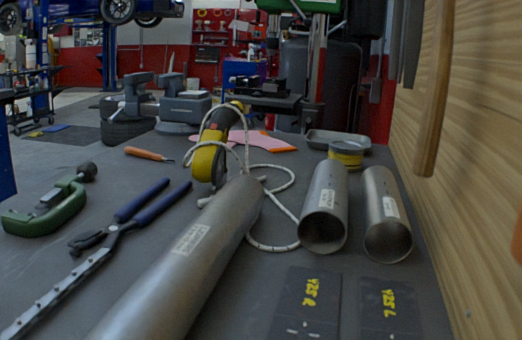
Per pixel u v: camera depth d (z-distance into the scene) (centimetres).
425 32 60.7
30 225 40.9
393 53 67.1
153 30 808.2
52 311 30.0
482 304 25.5
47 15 485.9
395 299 35.6
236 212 42.7
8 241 40.1
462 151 37.3
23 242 40.5
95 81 890.8
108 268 38.2
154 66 839.0
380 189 50.4
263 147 88.2
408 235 44.1
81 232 44.9
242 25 757.9
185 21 778.2
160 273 29.0
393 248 45.5
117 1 546.2
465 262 31.6
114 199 55.5
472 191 32.8
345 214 45.1
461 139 38.0
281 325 31.6
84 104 642.8
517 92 24.0
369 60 249.8
